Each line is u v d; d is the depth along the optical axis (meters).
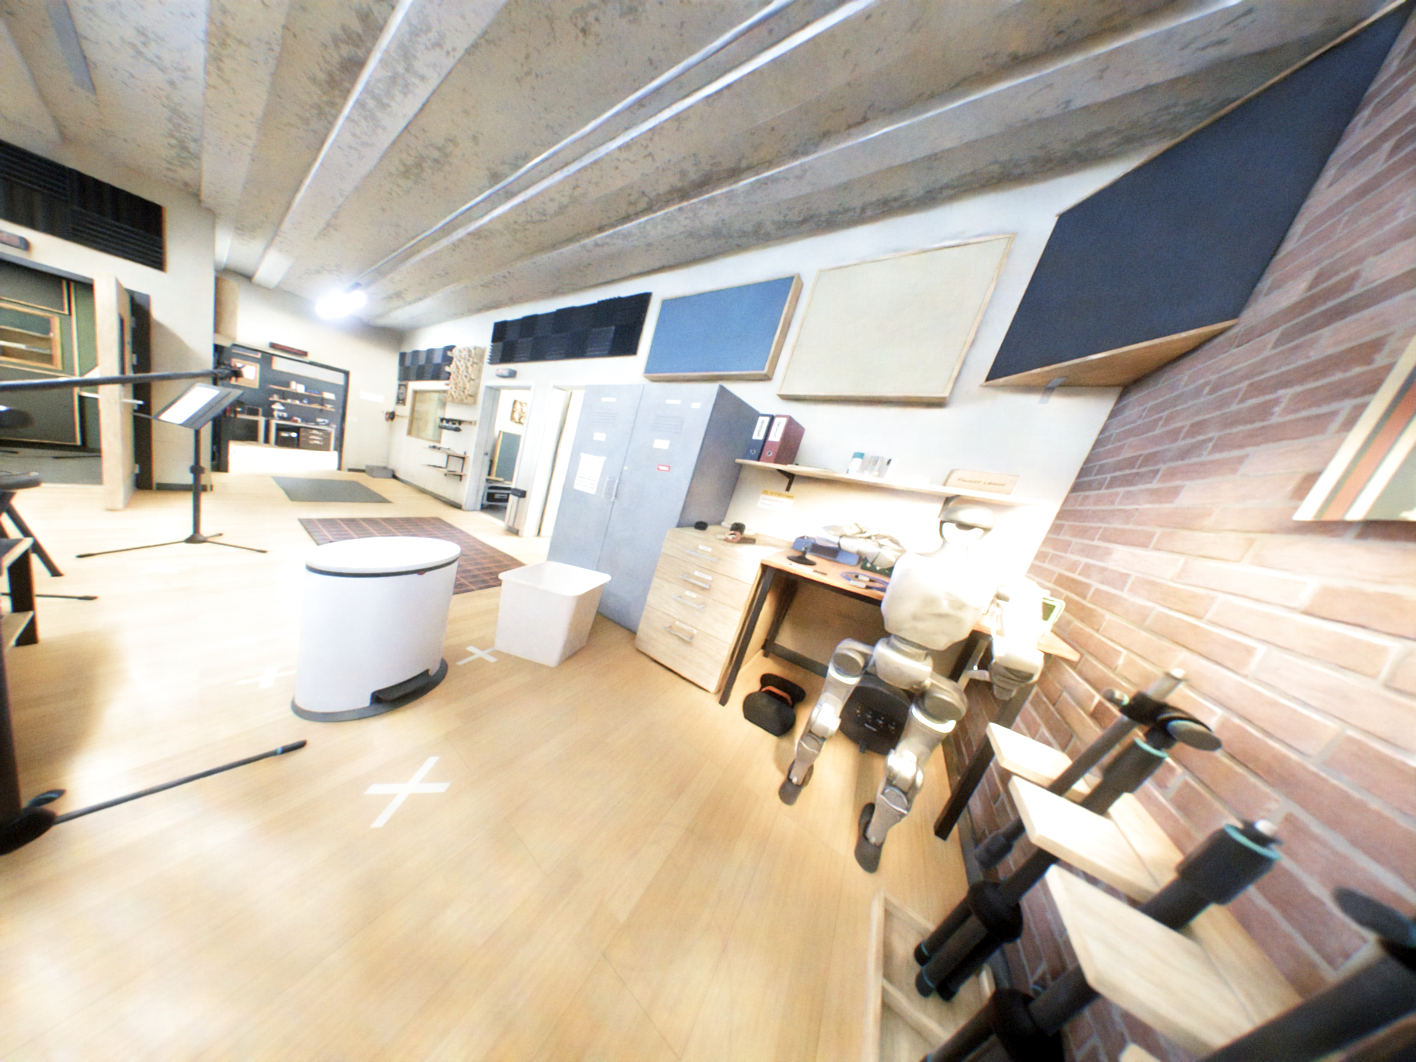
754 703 1.269
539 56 1.137
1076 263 1.094
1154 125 1.029
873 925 0.678
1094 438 1.145
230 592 1.452
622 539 1.701
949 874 0.822
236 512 2.441
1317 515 0.438
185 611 1.279
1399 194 0.525
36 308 2.973
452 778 0.839
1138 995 0.296
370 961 0.534
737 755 1.067
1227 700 0.466
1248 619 0.482
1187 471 0.704
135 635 1.117
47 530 1.701
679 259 2.086
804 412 1.689
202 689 0.962
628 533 1.678
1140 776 0.469
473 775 0.856
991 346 1.294
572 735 1.031
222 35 1.205
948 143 1.134
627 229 1.830
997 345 1.284
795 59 0.986
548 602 1.274
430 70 1.197
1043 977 0.551
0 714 0.515
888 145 1.174
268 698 0.971
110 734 0.799
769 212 1.609
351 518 2.769
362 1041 0.465
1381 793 0.316
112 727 0.816
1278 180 0.738
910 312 1.359
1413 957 0.217
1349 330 0.514
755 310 1.735
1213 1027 0.283
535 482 3.030
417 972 0.532
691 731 1.132
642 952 0.598
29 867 0.569
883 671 0.798
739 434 1.695
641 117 1.276
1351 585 0.397
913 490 1.346
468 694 1.120
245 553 1.834
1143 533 0.752
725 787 0.948
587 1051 0.488
